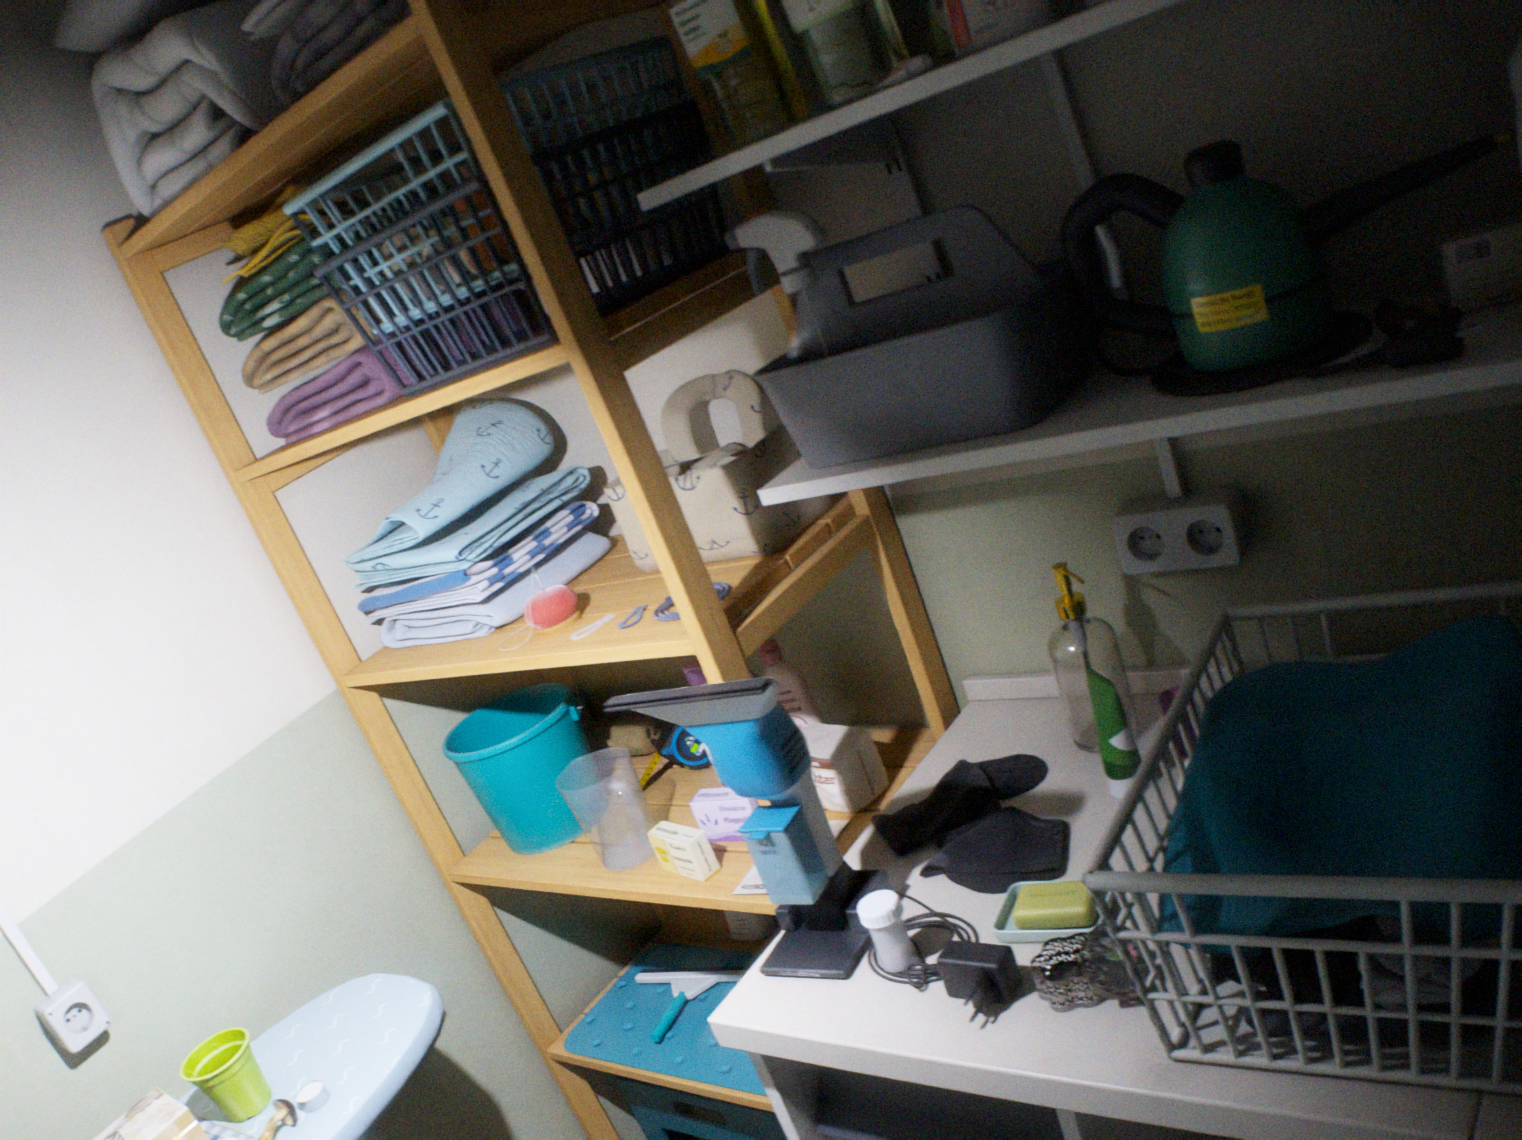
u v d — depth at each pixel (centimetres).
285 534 168.6
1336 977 83.8
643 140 125.3
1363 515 112.7
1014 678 149.7
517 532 159.5
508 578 159.6
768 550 140.4
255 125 130.9
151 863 158.8
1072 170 112.2
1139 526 124.7
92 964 153.0
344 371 147.6
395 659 170.1
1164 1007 95.7
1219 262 92.1
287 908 172.8
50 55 146.0
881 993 113.5
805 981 120.1
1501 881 64.6
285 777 172.7
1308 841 86.0
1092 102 107.2
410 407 133.2
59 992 147.4
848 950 119.4
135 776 157.3
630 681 198.2
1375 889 69.4
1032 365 105.6
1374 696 90.1
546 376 172.1
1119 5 79.6
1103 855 84.4
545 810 175.8
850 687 169.8
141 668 157.8
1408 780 81.4
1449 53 87.4
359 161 117.5
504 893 199.8
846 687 170.2
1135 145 107.1
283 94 124.9
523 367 119.5
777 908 126.0
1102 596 137.2
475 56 104.6
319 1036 155.0
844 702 172.0
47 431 148.4
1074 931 106.6
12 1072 145.4
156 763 159.3
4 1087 144.6
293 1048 154.9
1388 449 107.7
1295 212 90.6
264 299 150.0
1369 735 85.4
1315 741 88.3
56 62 146.6
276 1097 146.0
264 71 129.4
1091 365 115.6
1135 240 112.3
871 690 167.7
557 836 177.9
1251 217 90.1
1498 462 101.7
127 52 133.9
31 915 147.6
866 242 115.5
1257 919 82.4
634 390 163.8
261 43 129.7
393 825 185.2
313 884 175.7
